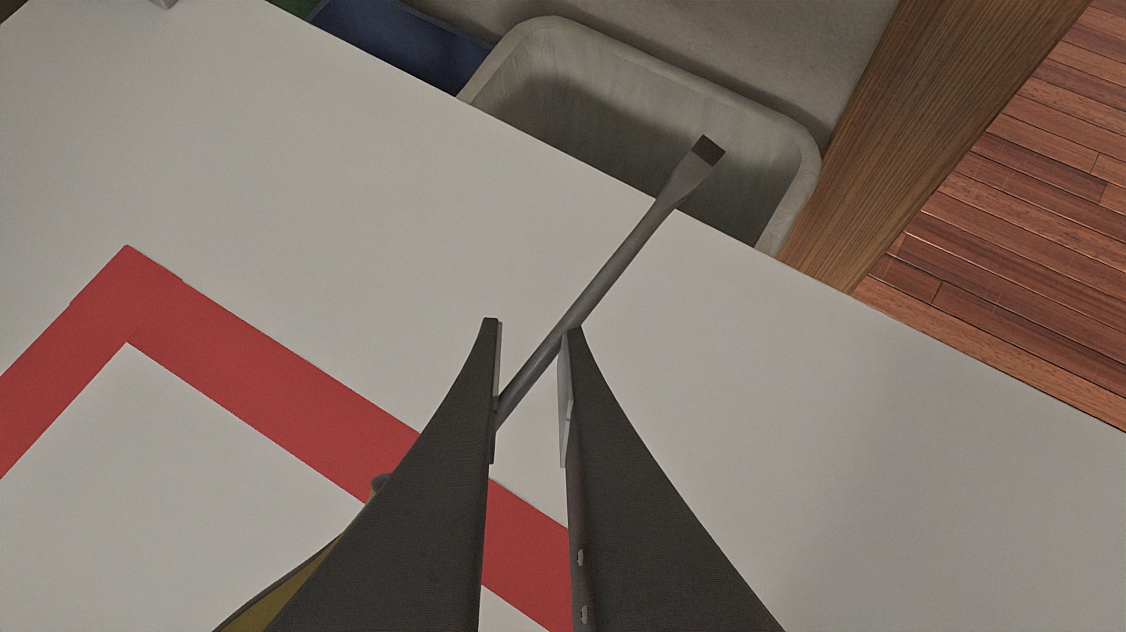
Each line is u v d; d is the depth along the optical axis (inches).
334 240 15.16
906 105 28.11
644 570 4.41
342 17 41.85
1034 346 50.45
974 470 12.95
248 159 16.00
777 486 12.95
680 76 32.74
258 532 12.97
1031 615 12.05
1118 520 12.56
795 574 12.39
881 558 12.45
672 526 4.76
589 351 6.70
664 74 32.87
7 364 14.36
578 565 5.00
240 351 14.28
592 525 4.75
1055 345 50.43
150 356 14.31
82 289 14.92
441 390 13.84
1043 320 51.14
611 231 15.02
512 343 14.16
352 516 13.01
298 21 17.45
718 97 32.26
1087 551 12.39
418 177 15.68
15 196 15.83
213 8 17.69
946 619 12.06
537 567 12.57
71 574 12.82
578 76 36.12
